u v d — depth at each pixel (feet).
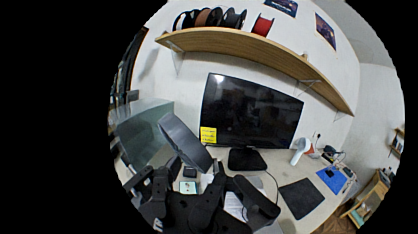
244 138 1.269
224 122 1.117
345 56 1.676
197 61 1.102
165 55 0.744
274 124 1.358
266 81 1.554
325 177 1.256
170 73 0.983
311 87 1.699
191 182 0.606
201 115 0.995
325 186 1.013
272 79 1.564
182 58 0.952
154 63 0.668
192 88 1.264
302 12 0.843
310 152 1.762
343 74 1.952
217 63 1.229
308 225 0.356
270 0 0.612
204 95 0.942
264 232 0.348
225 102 1.051
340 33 1.151
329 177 1.245
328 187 0.973
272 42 0.670
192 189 0.537
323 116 2.278
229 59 1.254
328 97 1.735
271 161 1.610
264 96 1.184
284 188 1.002
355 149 2.790
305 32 1.211
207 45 0.816
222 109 1.063
